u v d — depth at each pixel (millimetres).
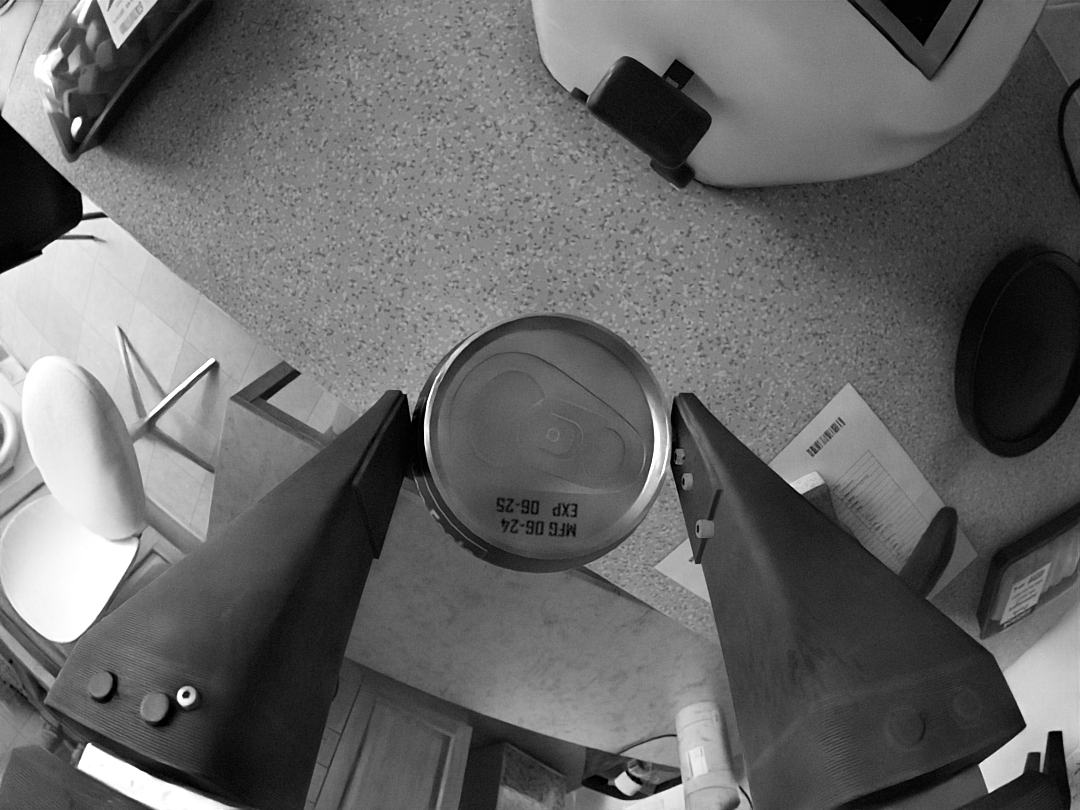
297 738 53
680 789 1731
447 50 253
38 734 921
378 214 298
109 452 967
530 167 281
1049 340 266
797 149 126
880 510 357
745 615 65
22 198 699
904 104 92
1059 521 337
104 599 973
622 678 747
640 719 799
